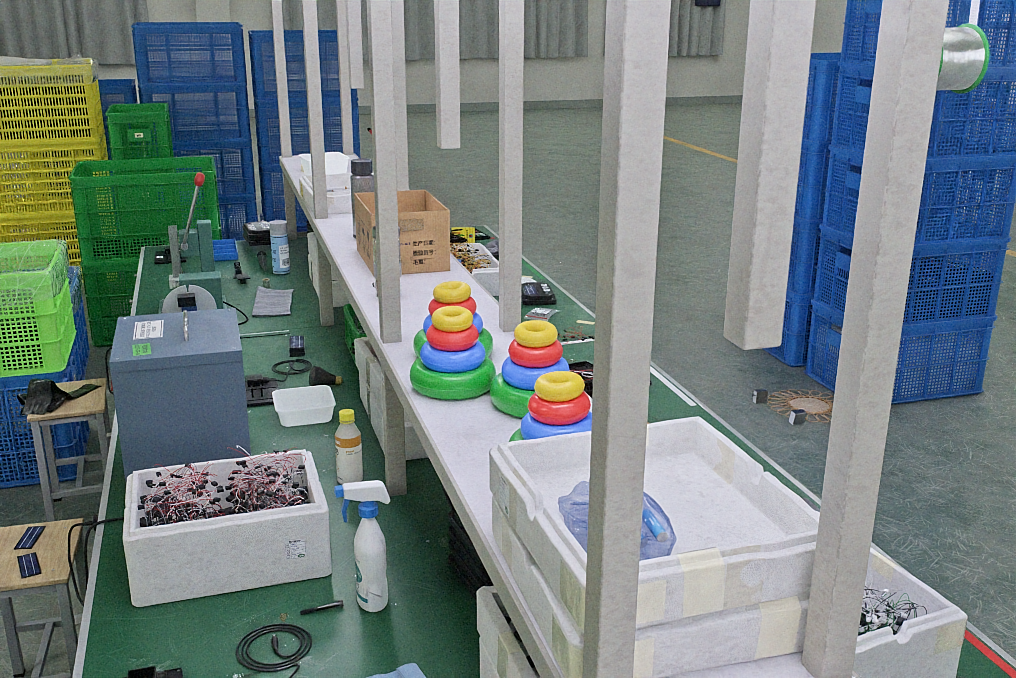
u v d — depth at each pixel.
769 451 4.153
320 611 1.809
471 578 1.836
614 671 0.995
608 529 0.938
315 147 3.103
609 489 0.923
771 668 1.112
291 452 2.077
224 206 7.037
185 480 1.876
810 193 4.762
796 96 0.850
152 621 1.778
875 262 0.930
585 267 6.796
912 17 0.857
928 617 1.551
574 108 15.223
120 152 5.549
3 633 2.969
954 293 4.568
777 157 0.863
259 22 13.609
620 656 0.991
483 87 14.784
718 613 1.099
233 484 1.950
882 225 0.918
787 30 0.828
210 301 3.047
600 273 0.882
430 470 2.331
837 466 1.018
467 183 9.567
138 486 1.962
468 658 1.687
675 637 1.079
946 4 0.863
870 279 0.939
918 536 3.524
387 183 1.988
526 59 14.836
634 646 0.993
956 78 1.018
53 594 3.158
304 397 2.671
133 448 2.114
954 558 3.391
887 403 0.986
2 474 3.785
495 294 3.619
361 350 2.611
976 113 4.238
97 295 5.183
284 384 2.819
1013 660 1.690
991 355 5.243
